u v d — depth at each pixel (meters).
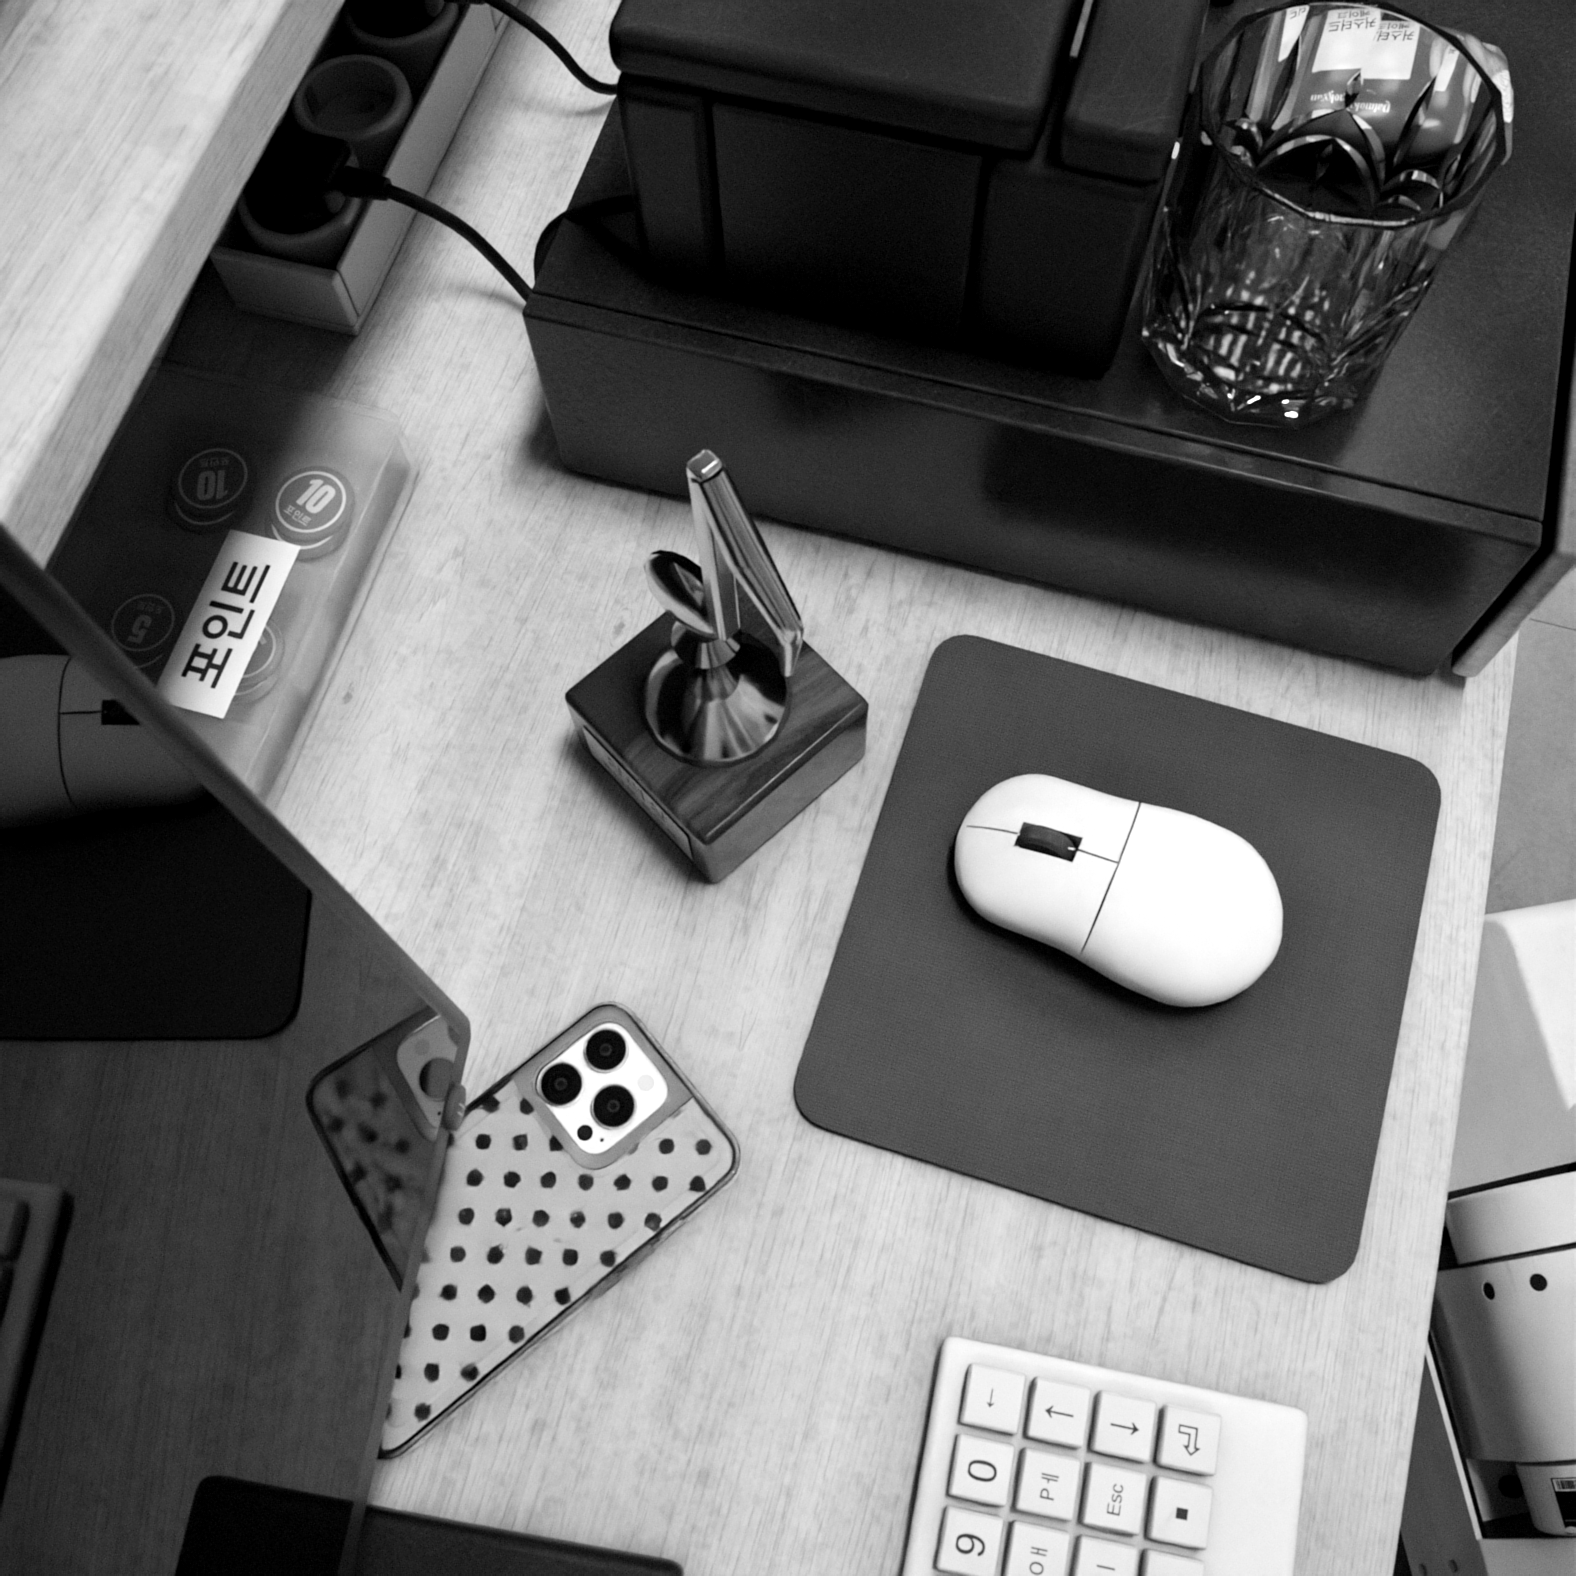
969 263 0.463
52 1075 0.206
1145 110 0.402
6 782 0.186
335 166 0.582
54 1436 0.219
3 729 0.184
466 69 0.662
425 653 0.577
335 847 0.549
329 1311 0.335
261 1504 0.308
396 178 0.625
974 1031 0.517
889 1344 0.485
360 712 0.568
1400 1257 0.491
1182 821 0.506
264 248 0.605
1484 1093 0.931
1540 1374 0.859
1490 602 0.506
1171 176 0.527
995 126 0.409
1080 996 0.520
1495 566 0.487
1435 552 0.489
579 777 0.557
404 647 0.578
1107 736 0.555
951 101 0.407
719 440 0.548
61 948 0.204
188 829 0.237
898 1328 0.487
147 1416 0.249
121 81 0.367
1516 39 0.548
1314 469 0.483
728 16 0.417
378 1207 0.361
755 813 0.511
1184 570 0.541
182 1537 0.270
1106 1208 0.495
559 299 0.513
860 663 0.572
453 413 0.616
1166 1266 0.492
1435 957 0.527
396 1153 0.370
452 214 0.596
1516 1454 0.880
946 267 0.465
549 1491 0.471
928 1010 0.520
